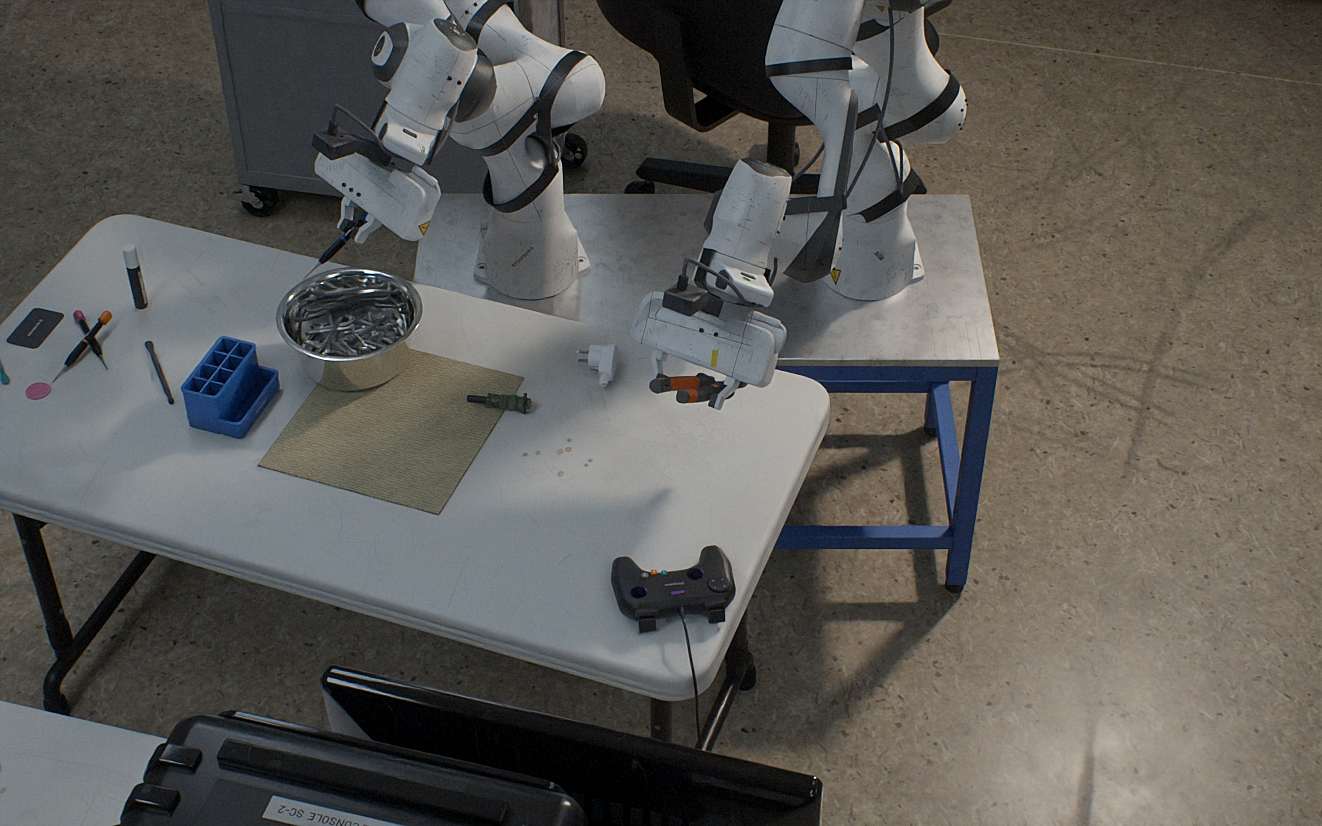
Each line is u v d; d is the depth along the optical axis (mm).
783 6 2708
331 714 2071
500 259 3230
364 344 2955
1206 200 4326
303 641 3422
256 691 3343
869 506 3657
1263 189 4355
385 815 1786
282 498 2794
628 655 2589
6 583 3518
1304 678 3366
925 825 3150
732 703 3326
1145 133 4506
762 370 2648
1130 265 4164
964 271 3302
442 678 3364
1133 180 4378
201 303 3100
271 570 2706
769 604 3484
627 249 3343
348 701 2041
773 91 3566
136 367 2992
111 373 2982
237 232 4241
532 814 1787
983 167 4412
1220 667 3383
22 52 4740
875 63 2953
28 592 3503
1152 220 4275
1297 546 3585
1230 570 3543
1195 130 4514
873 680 3361
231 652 3404
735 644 3196
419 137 2776
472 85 2879
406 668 3379
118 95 4611
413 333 3049
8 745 2483
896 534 3418
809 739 3272
